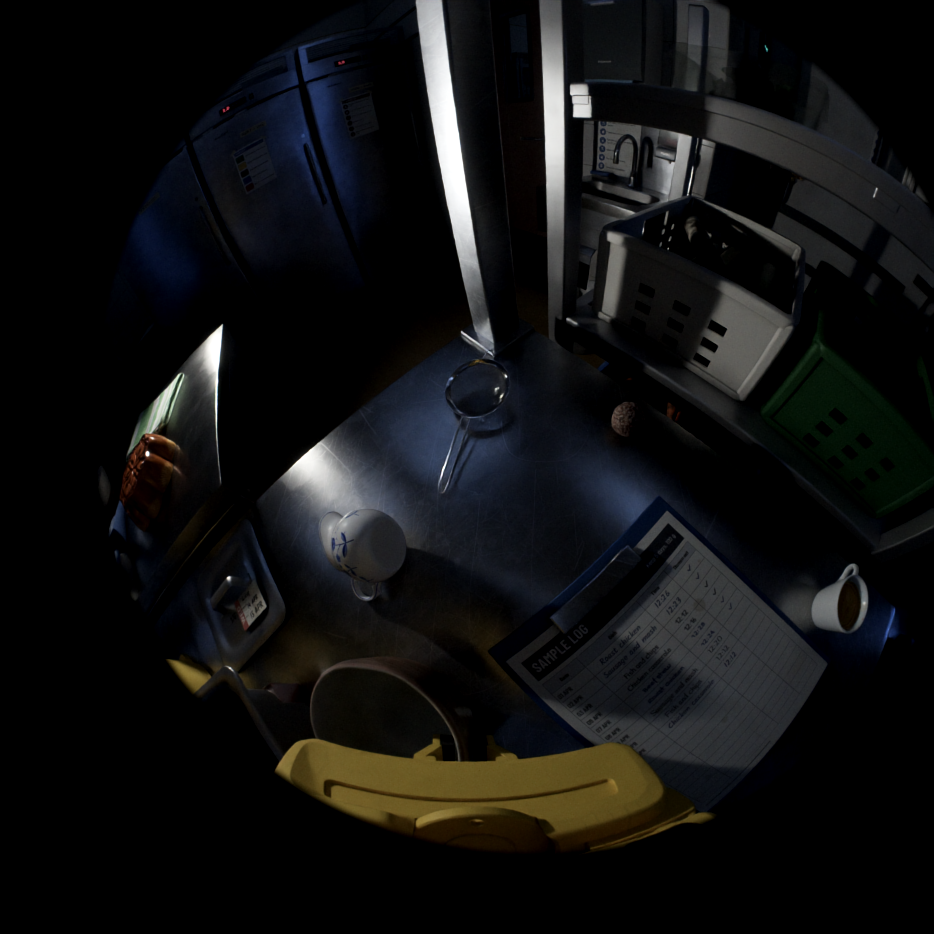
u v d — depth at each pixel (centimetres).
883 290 72.0
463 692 18.5
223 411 34.4
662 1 27.7
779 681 14.8
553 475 30.7
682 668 18.2
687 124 16.2
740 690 15.5
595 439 32.9
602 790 6.4
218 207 78.0
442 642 21.3
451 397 37.1
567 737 15.7
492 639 21.6
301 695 15.1
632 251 34.1
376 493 29.9
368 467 31.8
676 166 47.4
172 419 31.8
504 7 52.1
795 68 36.4
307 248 141.4
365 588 23.9
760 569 22.8
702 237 40.1
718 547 24.9
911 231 6.9
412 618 22.5
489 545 26.8
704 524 26.5
